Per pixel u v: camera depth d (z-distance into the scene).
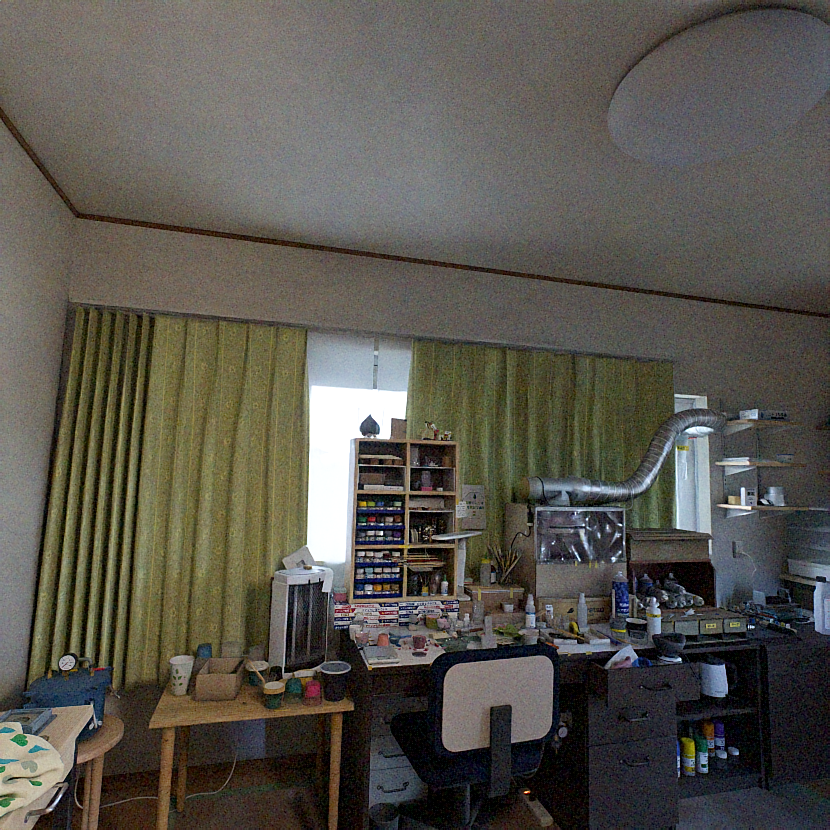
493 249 2.579
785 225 2.260
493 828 1.980
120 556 2.207
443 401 2.636
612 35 1.314
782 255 2.560
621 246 2.507
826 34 1.233
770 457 3.201
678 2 1.218
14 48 1.406
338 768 1.765
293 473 2.408
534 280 2.889
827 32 1.232
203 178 2.014
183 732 2.047
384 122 1.663
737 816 2.089
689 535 2.516
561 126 1.660
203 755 2.250
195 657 2.180
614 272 2.826
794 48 1.234
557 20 1.275
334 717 1.776
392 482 2.301
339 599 2.129
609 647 1.926
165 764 1.631
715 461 3.092
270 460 2.339
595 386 2.802
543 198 2.093
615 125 1.536
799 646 2.359
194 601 2.202
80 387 2.230
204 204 2.213
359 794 1.702
